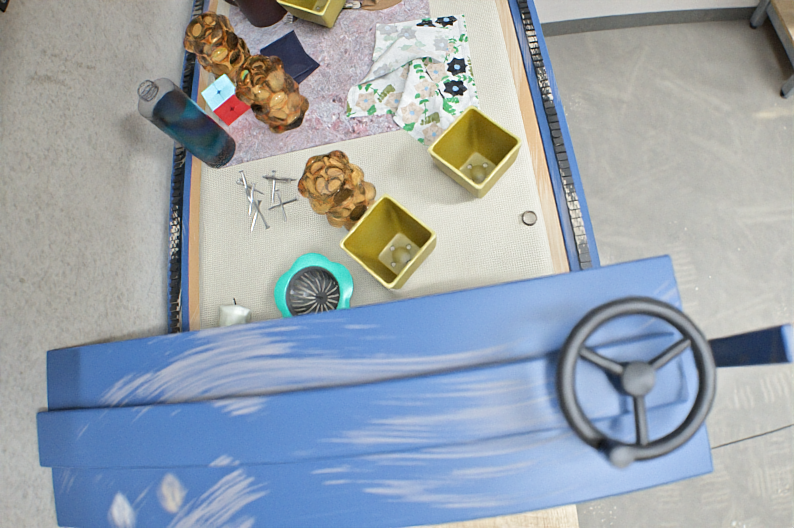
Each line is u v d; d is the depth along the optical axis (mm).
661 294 416
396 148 701
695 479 1319
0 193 404
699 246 1499
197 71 774
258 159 711
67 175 515
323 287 655
